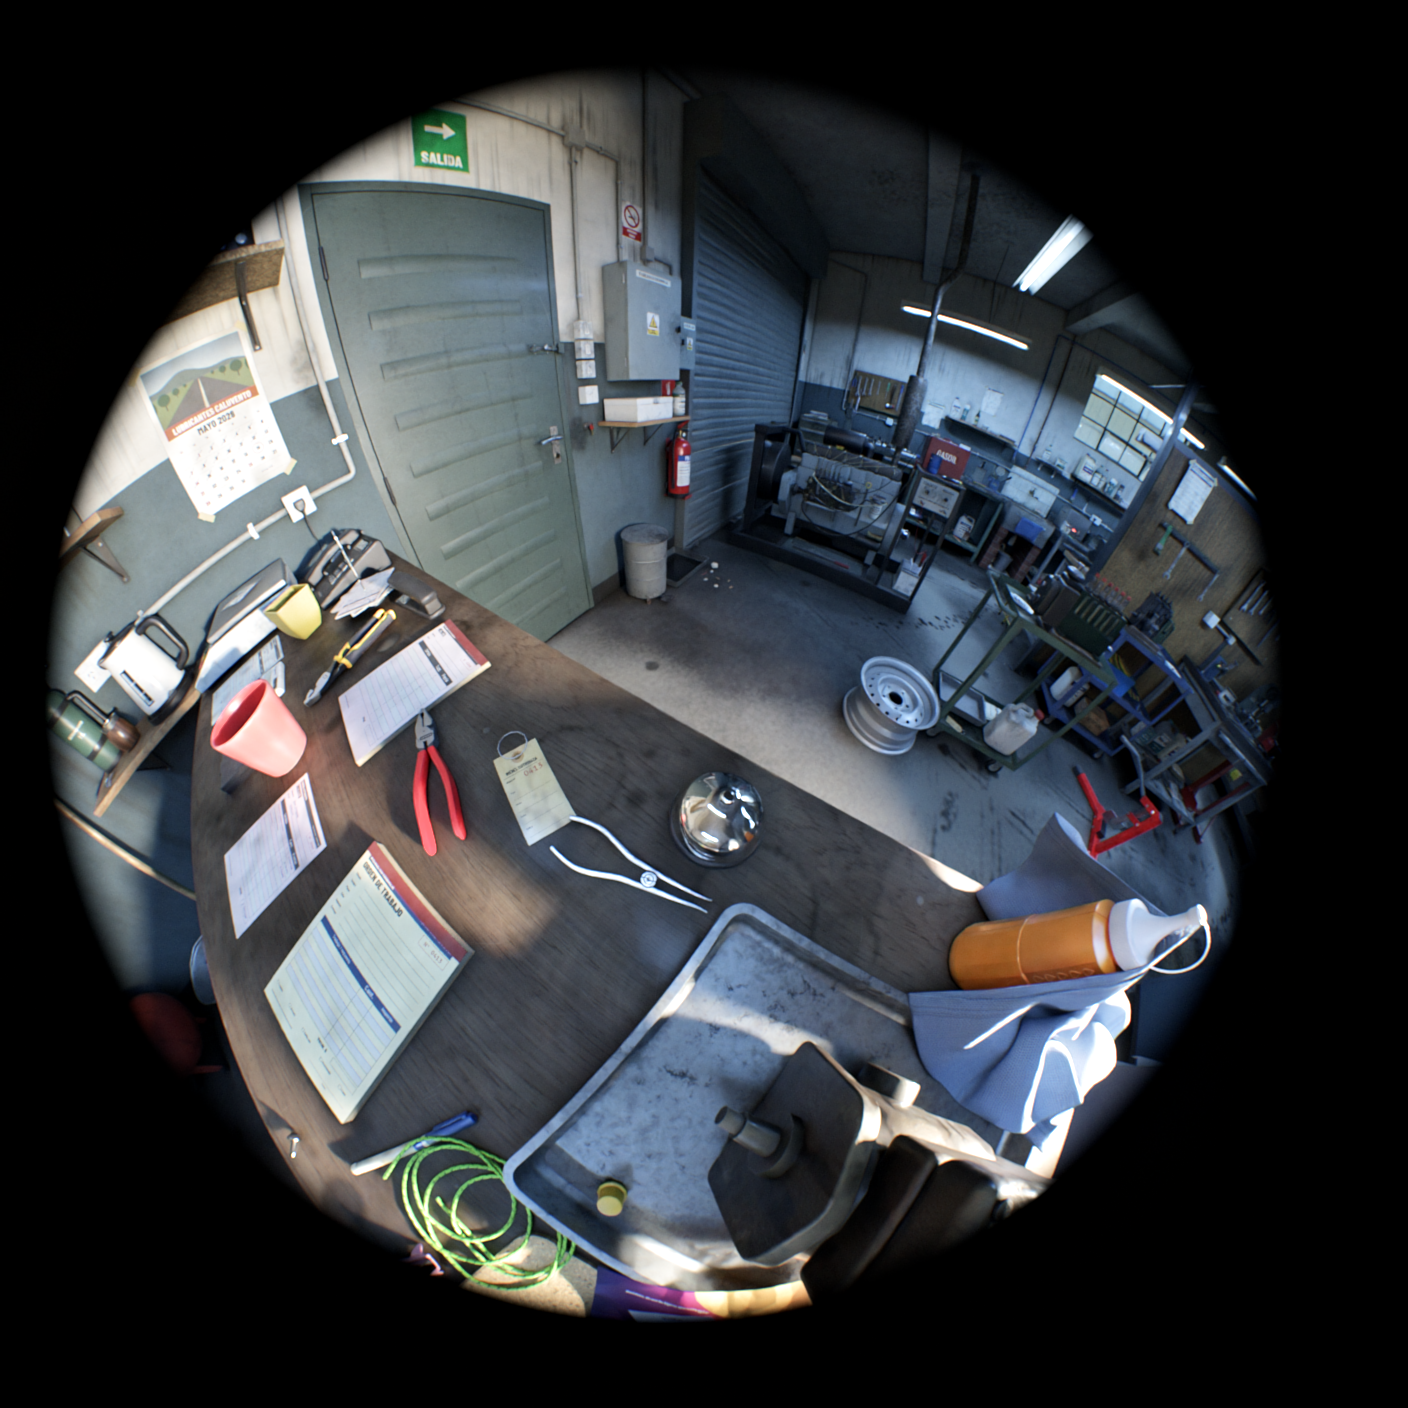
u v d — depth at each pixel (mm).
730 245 1114
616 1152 107
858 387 2785
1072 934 87
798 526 2699
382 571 602
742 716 1514
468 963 190
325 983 143
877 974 184
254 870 191
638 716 349
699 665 1722
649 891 234
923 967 180
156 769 327
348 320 384
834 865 247
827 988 182
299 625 423
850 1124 68
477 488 1063
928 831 1114
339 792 271
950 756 1342
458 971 183
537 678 383
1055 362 1219
